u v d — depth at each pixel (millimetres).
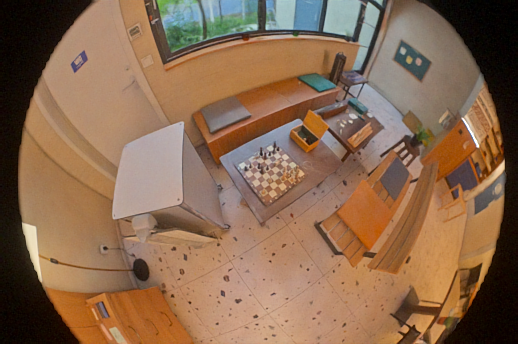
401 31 943
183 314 899
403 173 1054
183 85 1023
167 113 1134
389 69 1884
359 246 812
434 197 1371
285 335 842
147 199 503
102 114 737
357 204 895
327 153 1102
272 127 1541
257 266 1157
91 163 805
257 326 895
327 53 1490
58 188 408
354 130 1231
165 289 997
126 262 1025
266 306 992
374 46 1750
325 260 1164
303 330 858
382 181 1017
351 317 865
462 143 679
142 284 977
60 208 389
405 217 675
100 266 632
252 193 961
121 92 759
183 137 646
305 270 1133
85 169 778
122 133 1040
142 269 1034
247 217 1347
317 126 1034
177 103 1124
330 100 1722
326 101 1691
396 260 469
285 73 1523
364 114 1360
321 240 1247
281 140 1149
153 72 757
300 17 2597
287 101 1391
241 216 1351
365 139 1188
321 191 1457
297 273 1124
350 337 738
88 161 764
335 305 955
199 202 751
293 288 1064
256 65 1253
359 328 776
